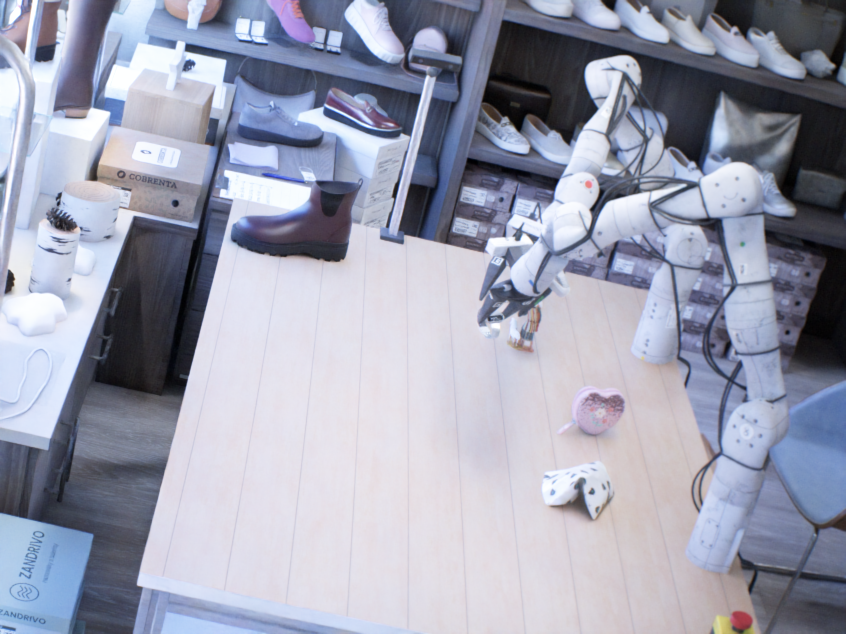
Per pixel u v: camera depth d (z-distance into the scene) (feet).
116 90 17.161
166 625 11.432
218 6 19.553
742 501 9.805
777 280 18.894
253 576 9.121
